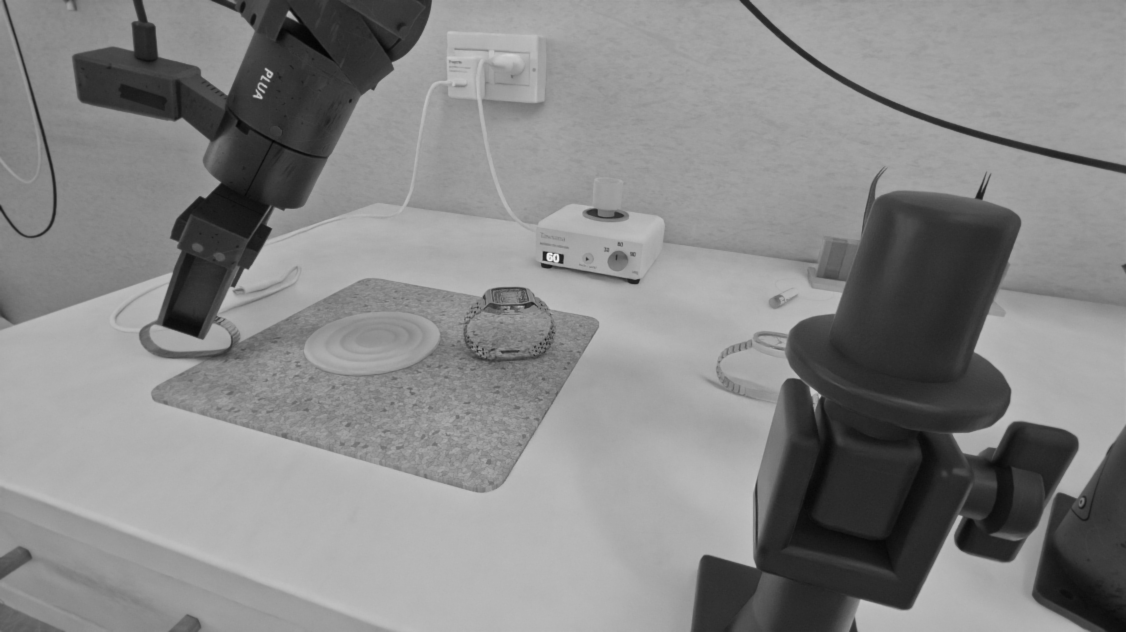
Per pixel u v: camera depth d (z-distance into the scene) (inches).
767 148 23.41
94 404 12.32
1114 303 21.83
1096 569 8.71
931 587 9.02
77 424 11.65
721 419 13.08
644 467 11.36
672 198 25.52
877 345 4.57
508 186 27.82
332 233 24.83
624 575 8.91
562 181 26.83
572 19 23.70
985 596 8.91
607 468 11.27
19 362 13.73
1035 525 4.85
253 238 11.33
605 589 8.66
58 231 40.33
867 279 4.57
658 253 22.75
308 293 18.57
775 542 5.55
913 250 4.22
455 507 10.07
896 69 20.90
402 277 20.36
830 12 20.81
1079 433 13.35
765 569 5.73
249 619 10.20
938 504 4.84
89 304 16.92
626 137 25.03
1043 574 9.15
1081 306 21.36
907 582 5.26
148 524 9.35
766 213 24.51
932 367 4.43
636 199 26.06
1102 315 20.61
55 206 37.61
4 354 14.03
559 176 26.77
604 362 15.31
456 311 17.59
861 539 5.67
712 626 7.64
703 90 23.25
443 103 27.07
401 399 12.93
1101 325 19.70
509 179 27.64
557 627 8.03
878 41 20.72
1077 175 20.53
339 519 9.67
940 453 4.93
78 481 10.16
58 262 41.85
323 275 20.13
